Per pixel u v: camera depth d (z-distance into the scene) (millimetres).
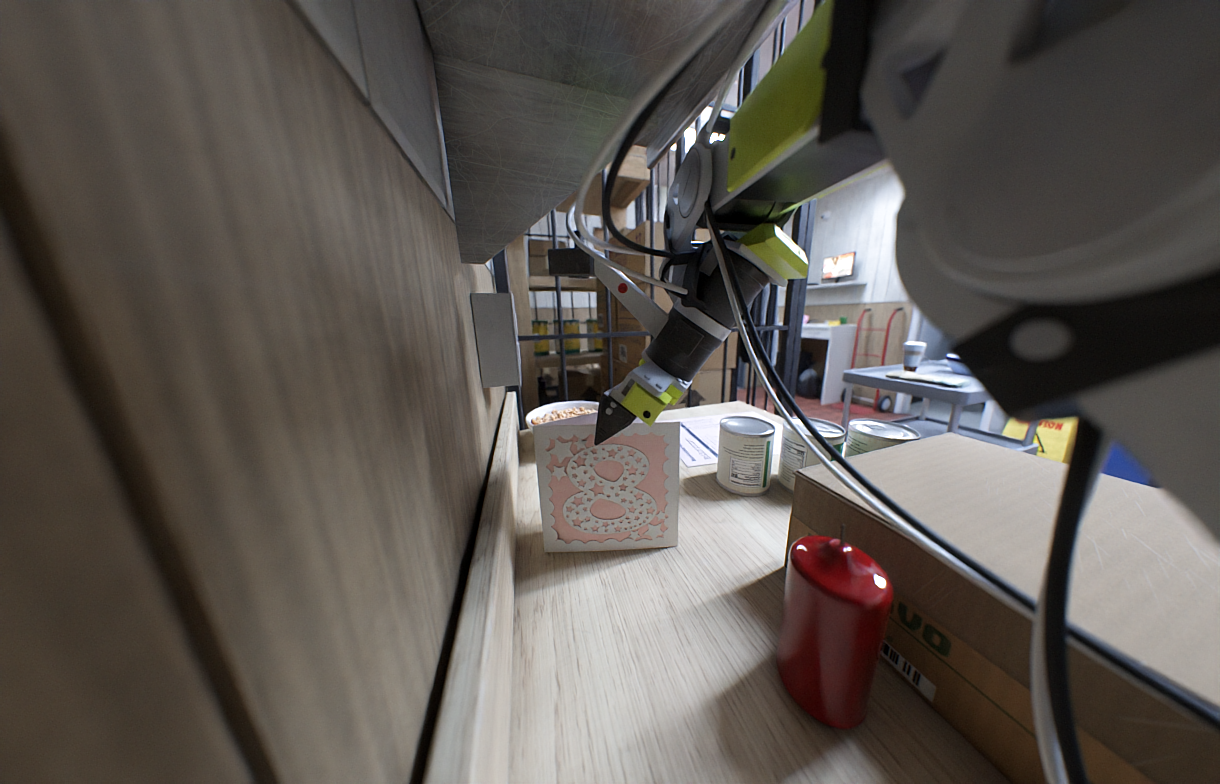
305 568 71
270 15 77
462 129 267
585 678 207
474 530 248
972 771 163
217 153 59
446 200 269
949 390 1085
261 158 70
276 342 69
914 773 162
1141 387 53
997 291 67
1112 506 215
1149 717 118
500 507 252
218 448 54
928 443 322
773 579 281
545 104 284
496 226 291
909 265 88
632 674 209
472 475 261
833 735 177
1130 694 122
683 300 246
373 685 93
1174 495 50
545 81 281
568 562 305
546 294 3288
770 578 282
